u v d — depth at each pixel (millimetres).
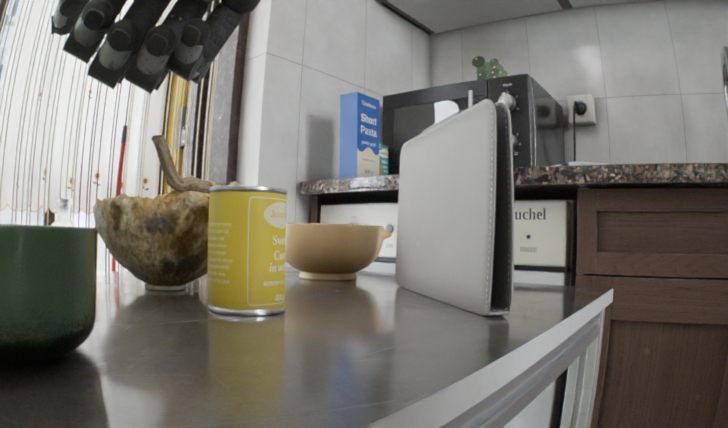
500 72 1443
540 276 791
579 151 1275
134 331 295
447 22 1493
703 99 1009
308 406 188
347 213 1078
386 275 847
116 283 539
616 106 1195
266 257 401
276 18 1063
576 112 1238
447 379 229
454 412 225
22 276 168
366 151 1062
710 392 565
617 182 662
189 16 275
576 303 486
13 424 118
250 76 1079
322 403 192
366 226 708
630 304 674
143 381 196
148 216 442
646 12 1107
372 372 242
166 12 2027
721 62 869
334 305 476
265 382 216
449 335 338
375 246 730
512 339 319
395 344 309
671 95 1078
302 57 1137
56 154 1684
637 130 1154
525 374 338
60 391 161
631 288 675
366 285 673
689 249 615
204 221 473
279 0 1067
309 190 1100
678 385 608
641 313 660
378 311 446
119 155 1769
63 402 151
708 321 578
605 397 695
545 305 479
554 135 1186
